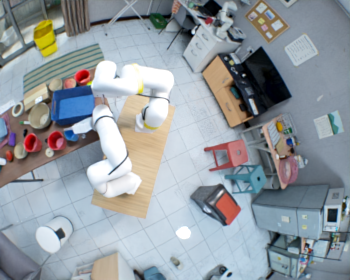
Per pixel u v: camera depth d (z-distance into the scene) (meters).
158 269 1.358
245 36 1.438
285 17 0.867
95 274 0.866
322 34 0.603
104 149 0.439
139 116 0.947
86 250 1.173
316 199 1.087
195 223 1.655
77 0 0.970
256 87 1.624
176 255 1.489
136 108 1.028
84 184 1.346
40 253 0.920
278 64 1.322
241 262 1.753
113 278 0.794
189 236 1.595
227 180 1.923
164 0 1.769
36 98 0.645
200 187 1.712
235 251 1.757
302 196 1.335
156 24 2.018
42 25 1.022
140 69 0.465
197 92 2.046
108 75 0.430
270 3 0.888
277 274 1.770
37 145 0.608
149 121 0.619
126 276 0.974
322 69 0.835
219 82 1.867
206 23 1.413
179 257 1.494
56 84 0.748
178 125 1.835
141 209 0.904
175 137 1.790
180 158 1.758
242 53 1.700
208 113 2.031
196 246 1.593
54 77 1.393
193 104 1.976
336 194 0.879
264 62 1.351
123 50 1.797
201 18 1.415
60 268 0.967
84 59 1.575
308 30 0.729
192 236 1.607
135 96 1.043
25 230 0.923
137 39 1.916
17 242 0.804
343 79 0.636
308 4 0.494
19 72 1.176
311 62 0.921
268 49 1.330
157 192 1.590
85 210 1.289
